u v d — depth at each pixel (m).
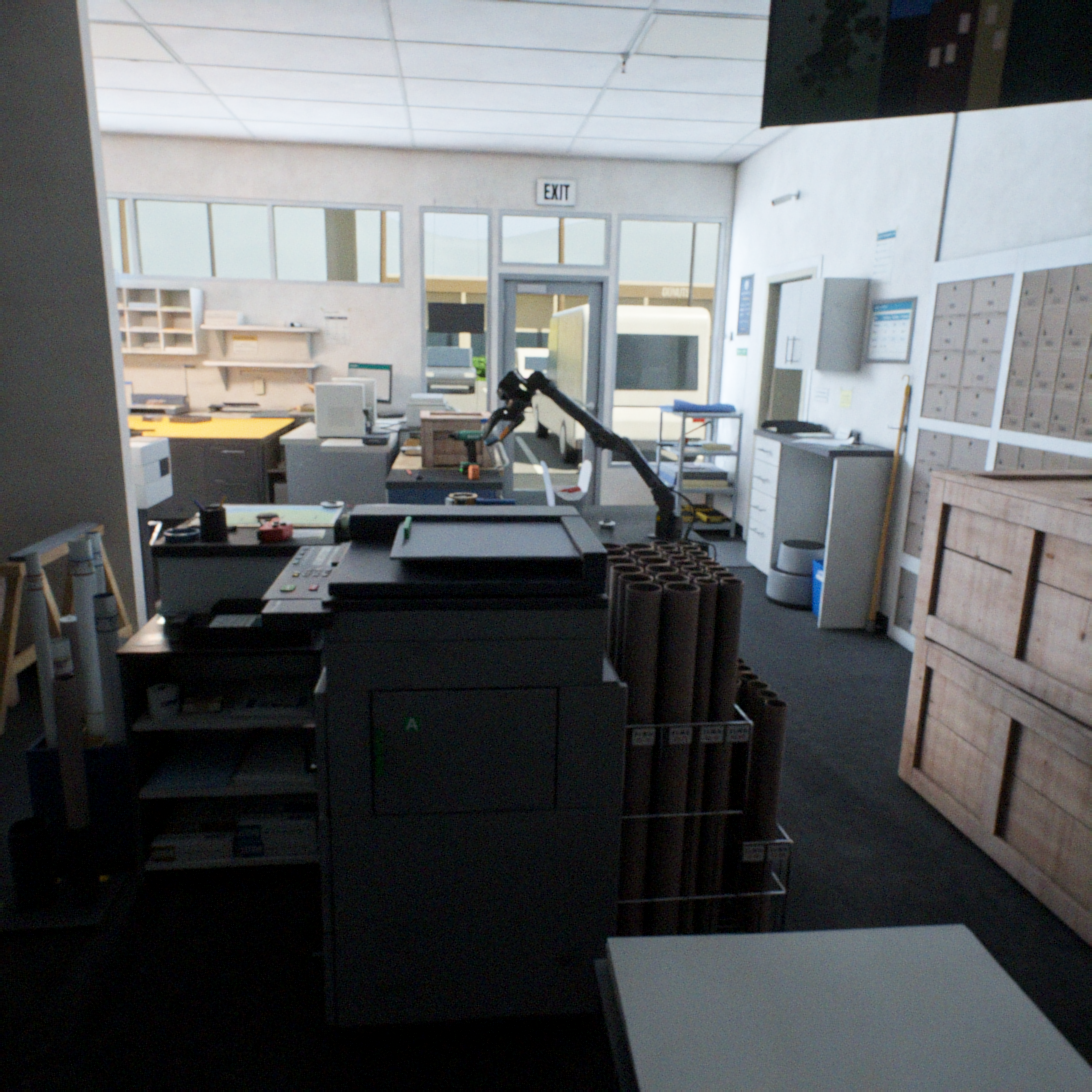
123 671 2.219
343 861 1.717
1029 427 3.502
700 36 4.223
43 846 2.227
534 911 1.787
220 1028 1.893
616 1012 1.065
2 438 3.611
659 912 2.069
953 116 4.032
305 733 1.668
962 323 3.959
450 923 1.774
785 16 2.300
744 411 6.882
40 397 3.588
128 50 4.651
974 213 3.894
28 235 3.443
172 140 6.629
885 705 3.697
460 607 1.614
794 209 5.883
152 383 7.024
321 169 6.778
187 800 2.586
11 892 2.340
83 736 2.523
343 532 2.580
